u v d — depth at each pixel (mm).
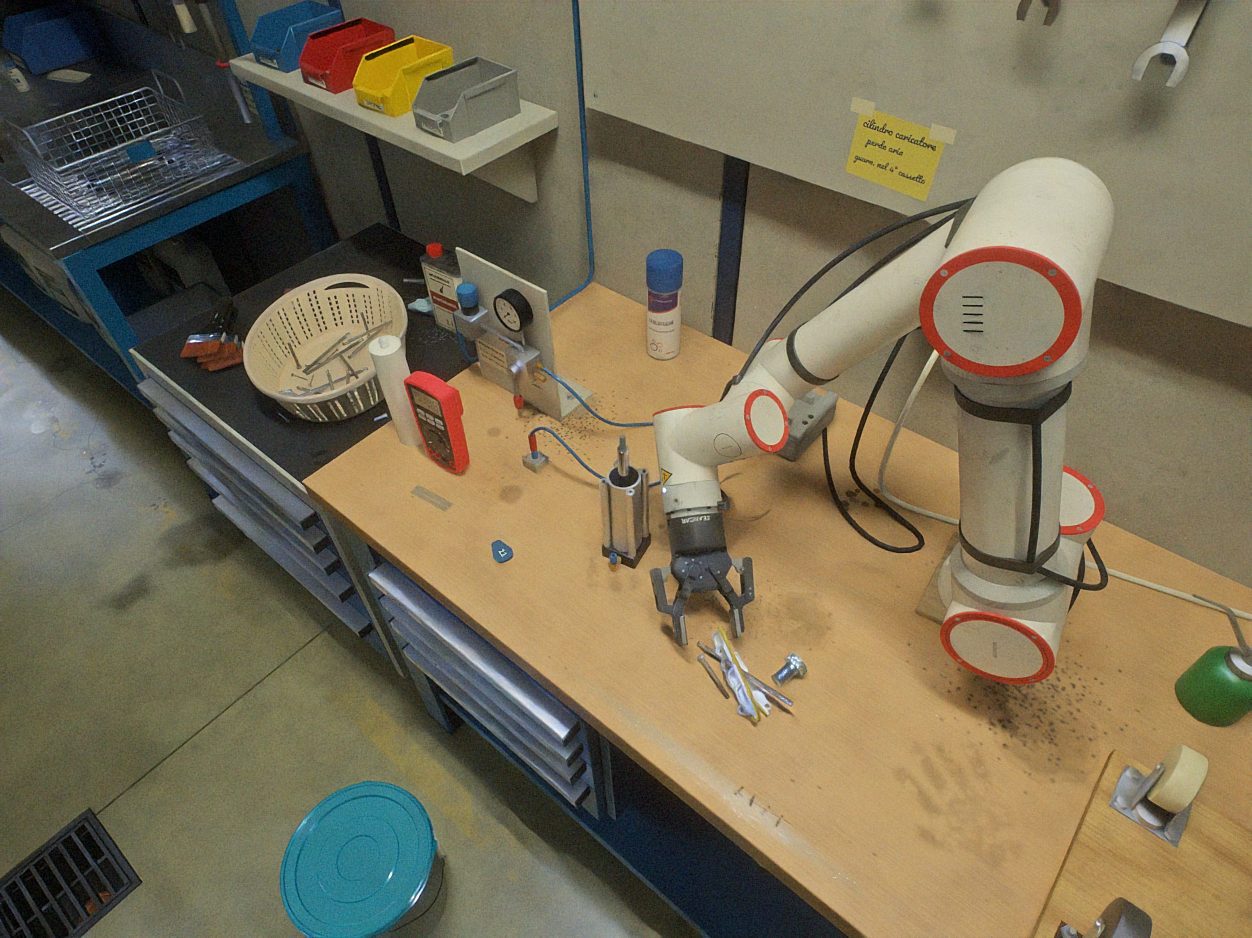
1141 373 1033
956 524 1192
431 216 1932
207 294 2591
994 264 588
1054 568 816
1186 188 842
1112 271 938
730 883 1488
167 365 1711
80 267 1828
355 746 1896
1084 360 654
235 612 2164
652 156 1357
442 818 1777
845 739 974
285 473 1489
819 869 876
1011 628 832
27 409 2754
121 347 1983
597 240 1580
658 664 1050
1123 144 856
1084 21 815
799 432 1247
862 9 949
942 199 1020
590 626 1093
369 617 1763
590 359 1487
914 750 963
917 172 1020
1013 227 595
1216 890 834
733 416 947
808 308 1329
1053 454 713
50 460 2582
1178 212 860
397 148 1855
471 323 1291
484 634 1115
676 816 1573
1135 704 996
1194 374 991
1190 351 979
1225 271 864
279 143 2095
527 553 1181
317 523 1543
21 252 2699
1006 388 653
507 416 1386
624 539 1124
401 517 1236
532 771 1642
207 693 2002
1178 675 1022
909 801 923
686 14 1105
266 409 1607
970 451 738
